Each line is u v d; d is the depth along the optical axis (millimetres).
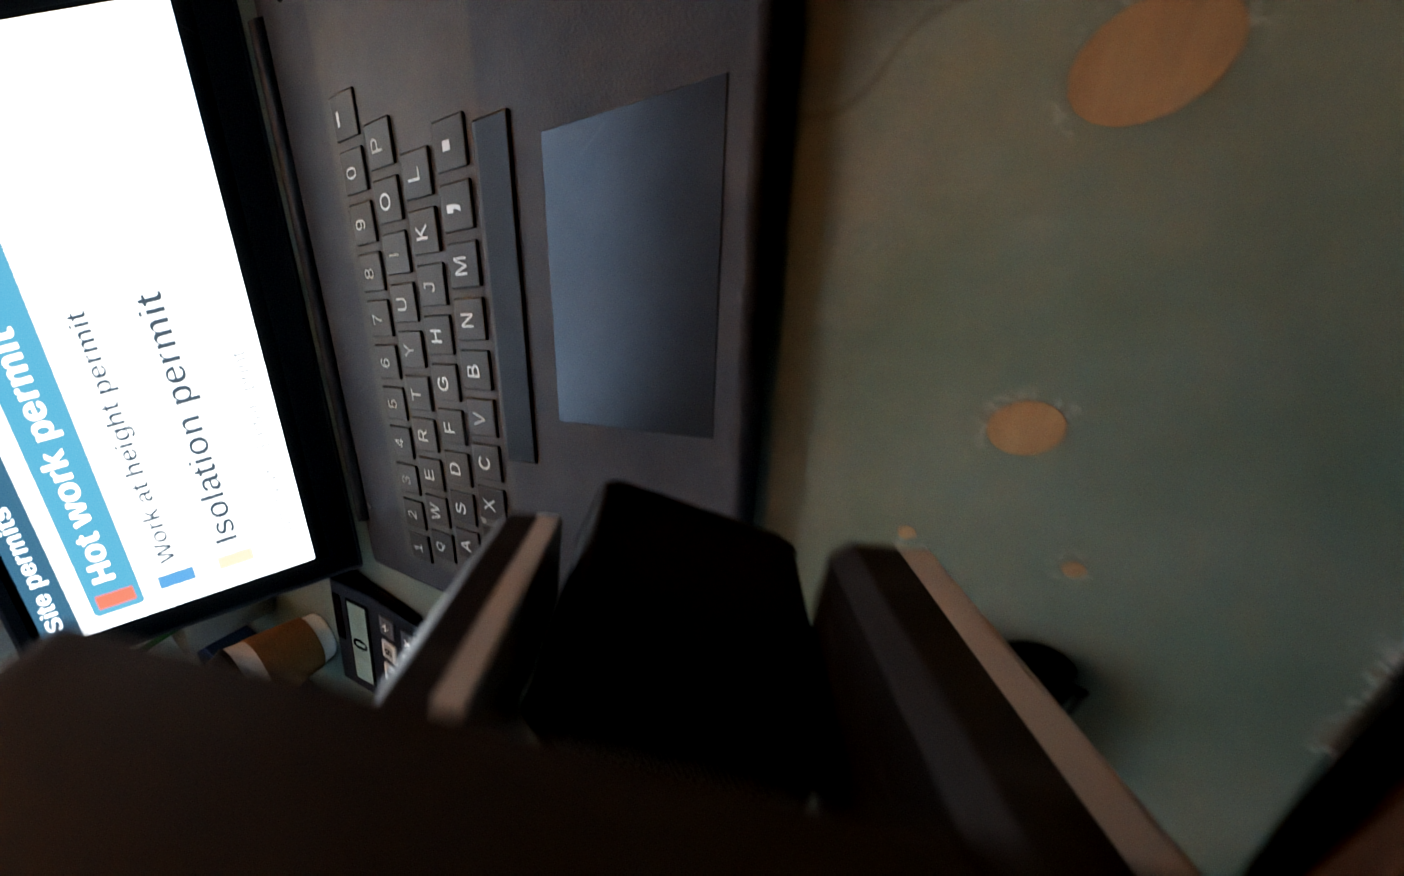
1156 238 133
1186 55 121
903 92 153
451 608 68
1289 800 150
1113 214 136
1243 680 148
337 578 484
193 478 374
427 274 280
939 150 152
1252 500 137
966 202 152
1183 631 153
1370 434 122
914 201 159
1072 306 146
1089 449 153
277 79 309
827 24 159
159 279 331
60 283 319
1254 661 146
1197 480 141
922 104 152
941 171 154
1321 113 113
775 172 173
